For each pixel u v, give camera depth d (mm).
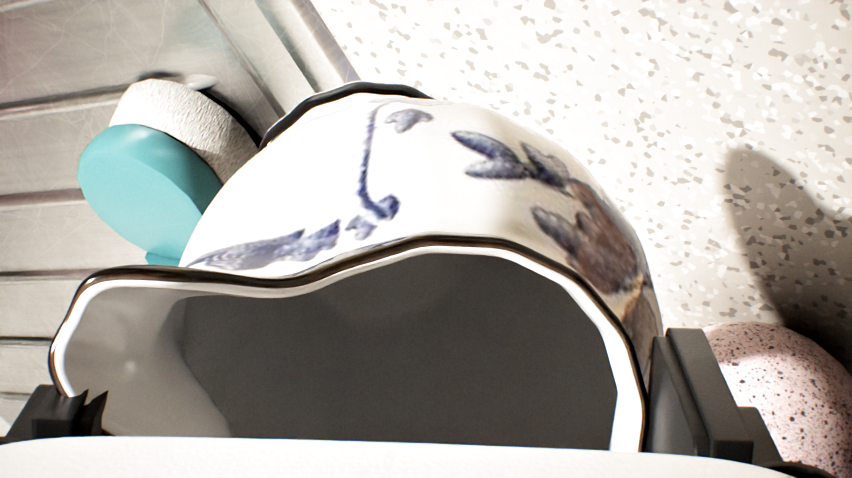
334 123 229
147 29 458
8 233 609
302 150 222
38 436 178
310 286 192
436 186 213
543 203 218
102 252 584
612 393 258
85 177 471
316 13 409
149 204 466
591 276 217
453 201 212
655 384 210
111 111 503
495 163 218
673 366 201
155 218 471
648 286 231
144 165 451
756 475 144
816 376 390
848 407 392
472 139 221
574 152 405
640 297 227
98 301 182
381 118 225
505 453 146
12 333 686
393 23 399
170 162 453
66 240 590
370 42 409
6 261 630
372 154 217
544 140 233
